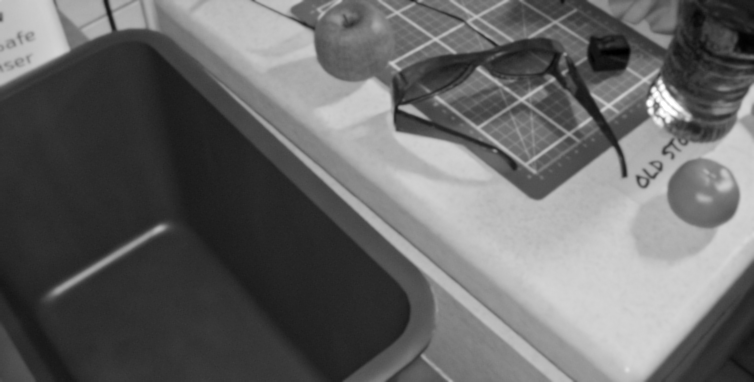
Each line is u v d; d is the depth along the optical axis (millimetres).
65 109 429
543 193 563
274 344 474
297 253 398
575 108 620
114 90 445
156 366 463
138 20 916
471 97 626
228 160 413
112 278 503
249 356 468
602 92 632
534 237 541
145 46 428
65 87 421
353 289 365
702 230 546
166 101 448
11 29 468
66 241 481
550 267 525
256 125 383
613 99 627
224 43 676
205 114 408
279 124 660
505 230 545
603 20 694
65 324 480
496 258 532
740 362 1423
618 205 560
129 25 911
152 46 424
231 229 461
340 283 374
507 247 536
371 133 604
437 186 570
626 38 678
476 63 596
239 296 494
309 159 675
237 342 474
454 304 595
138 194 501
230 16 698
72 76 420
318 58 620
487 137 598
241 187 416
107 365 462
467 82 638
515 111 617
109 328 479
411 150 593
